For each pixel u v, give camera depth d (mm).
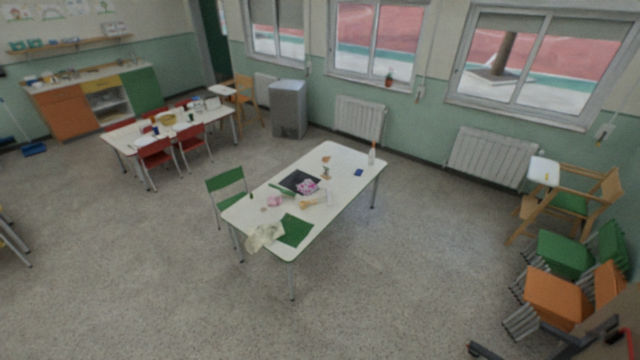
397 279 2608
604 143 2792
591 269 2058
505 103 3229
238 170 2912
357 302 2433
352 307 2397
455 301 2433
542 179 2501
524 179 3387
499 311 2360
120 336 2223
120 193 3631
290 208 2451
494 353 1993
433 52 3343
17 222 3230
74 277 2650
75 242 2988
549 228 3096
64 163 4198
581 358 1495
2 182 3836
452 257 2799
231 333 2235
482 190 3625
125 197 3567
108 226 3169
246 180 3831
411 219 3221
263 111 5648
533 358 2078
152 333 2239
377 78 4078
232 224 2304
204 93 6475
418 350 2126
